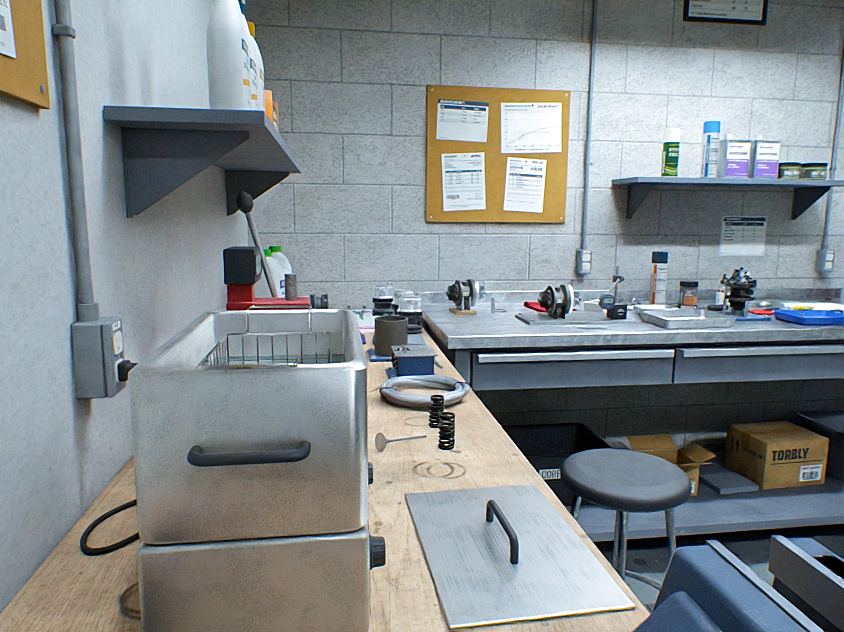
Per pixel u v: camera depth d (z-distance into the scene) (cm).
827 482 260.3
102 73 94.9
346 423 53.6
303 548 54.8
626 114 270.1
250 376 51.8
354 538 55.5
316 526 54.7
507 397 282.5
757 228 287.3
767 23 273.0
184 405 51.3
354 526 55.3
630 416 293.2
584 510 233.7
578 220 274.4
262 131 106.4
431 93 255.3
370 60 250.9
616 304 221.9
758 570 230.4
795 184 260.9
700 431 300.0
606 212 275.7
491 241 270.0
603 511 233.1
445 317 231.7
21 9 67.9
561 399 286.6
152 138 104.2
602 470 166.9
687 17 265.9
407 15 250.3
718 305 253.1
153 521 52.5
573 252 276.3
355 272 263.4
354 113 253.2
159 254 124.5
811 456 255.0
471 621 60.6
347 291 264.2
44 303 74.8
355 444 54.2
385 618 61.7
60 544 74.9
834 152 285.5
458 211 264.6
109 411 95.7
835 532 258.8
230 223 211.3
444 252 267.7
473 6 253.5
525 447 262.6
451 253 268.2
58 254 78.8
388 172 258.9
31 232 71.8
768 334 211.8
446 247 267.5
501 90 259.3
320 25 246.0
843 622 38.6
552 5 258.1
